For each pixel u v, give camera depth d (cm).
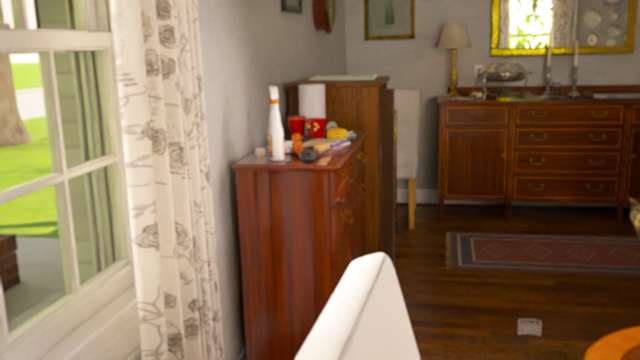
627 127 440.8
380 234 326.4
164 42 154.1
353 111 312.6
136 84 141.1
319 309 237.8
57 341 142.7
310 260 234.3
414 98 499.7
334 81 320.2
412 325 307.9
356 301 92.9
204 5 215.7
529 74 493.8
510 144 458.2
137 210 145.8
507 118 455.9
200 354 172.4
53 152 143.5
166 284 156.9
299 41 354.9
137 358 163.6
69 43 145.6
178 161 160.4
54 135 142.5
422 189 528.6
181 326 160.3
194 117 167.9
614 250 405.2
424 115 515.8
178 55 158.1
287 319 241.2
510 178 463.3
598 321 306.6
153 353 153.0
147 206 146.6
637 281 354.8
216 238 230.1
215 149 227.8
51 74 140.0
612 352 121.4
